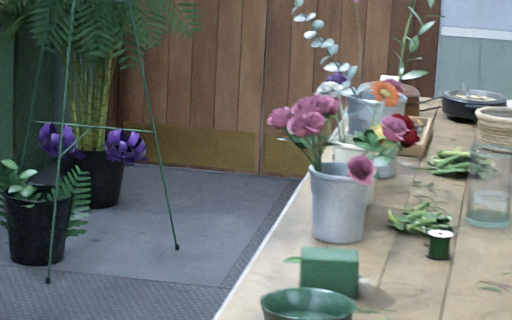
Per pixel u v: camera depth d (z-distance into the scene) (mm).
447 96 4446
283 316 2550
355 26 7079
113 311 5291
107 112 7267
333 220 3120
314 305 2698
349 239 3137
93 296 5436
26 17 6536
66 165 6550
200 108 7284
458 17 6918
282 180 7270
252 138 7272
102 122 6526
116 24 6439
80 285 5549
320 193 3116
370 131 3160
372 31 7071
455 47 6945
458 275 2968
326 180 3098
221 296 5514
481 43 6926
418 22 6938
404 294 2834
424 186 3654
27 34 6839
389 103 3321
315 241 3145
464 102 4393
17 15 6425
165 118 7322
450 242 3070
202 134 7308
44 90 7161
